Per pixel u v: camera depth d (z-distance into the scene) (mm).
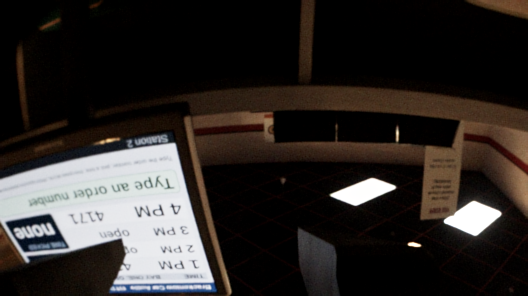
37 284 96
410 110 510
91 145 315
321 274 122
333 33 575
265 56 597
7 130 564
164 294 545
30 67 381
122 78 570
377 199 6171
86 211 389
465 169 7844
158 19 497
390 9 541
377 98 496
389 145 7425
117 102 490
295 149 7338
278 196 6097
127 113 309
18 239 402
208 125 6774
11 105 519
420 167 7679
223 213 5566
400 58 618
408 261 100
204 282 527
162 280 515
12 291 84
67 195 362
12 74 463
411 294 94
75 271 120
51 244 424
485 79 647
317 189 6381
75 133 298
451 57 614
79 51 287
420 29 572
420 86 556
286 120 548
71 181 347
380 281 99
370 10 542
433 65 628
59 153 311
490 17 543
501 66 622
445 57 615
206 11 507
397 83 560
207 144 7038
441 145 593
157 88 587
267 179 6699
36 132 436
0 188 321
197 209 416
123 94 595
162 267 492
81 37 277
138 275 501
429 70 637
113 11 414
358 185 6585
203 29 534
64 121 440
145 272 497
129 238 439
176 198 397
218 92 467
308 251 139
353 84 503
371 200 6124
